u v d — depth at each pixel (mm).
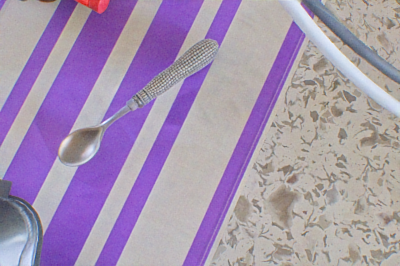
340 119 370
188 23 389
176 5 393
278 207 358
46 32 393
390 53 379
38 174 369
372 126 368
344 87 375
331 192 359
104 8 384
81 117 377
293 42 383
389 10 386
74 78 384
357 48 175
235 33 386
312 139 367
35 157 372
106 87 381
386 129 367
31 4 398
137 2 395
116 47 388
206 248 353
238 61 381
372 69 377
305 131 369
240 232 356
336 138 367
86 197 364
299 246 352
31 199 366
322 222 355
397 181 359
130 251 355
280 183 362
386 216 354
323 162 364
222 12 390
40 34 393
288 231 354
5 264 295
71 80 384
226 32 387
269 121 371
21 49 391
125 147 371
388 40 381
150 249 355
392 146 364
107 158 370
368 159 363
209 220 357
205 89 378
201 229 356
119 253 355
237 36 386
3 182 323
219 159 366
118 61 385
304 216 356
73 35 391
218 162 366
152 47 387
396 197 356
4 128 378
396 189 357
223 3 392
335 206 357
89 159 362
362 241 351
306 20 164
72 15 395
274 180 362
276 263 350
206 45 363
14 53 390
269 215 357
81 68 385
